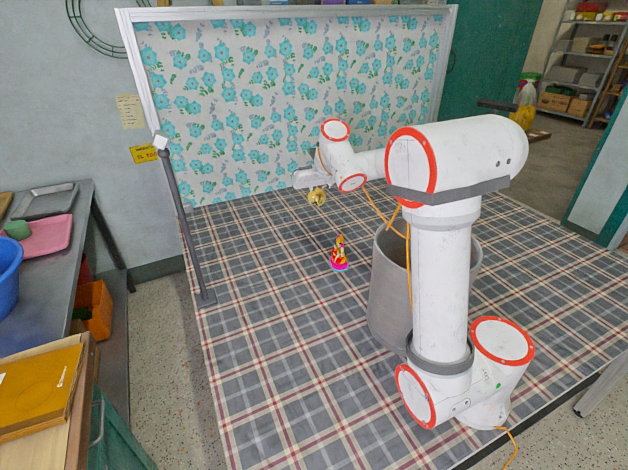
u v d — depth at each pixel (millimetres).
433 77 1702
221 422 713
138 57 1100
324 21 1333
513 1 2237
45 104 1485
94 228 1857
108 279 1905
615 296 1007
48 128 1534
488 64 2414
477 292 1031
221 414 728
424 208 461
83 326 1373
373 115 1664
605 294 1014
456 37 2134
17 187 1594
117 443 895
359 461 648
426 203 439
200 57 1212
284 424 709
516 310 967
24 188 1610
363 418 717
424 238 490
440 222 457
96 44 1417
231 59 1259
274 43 1295
